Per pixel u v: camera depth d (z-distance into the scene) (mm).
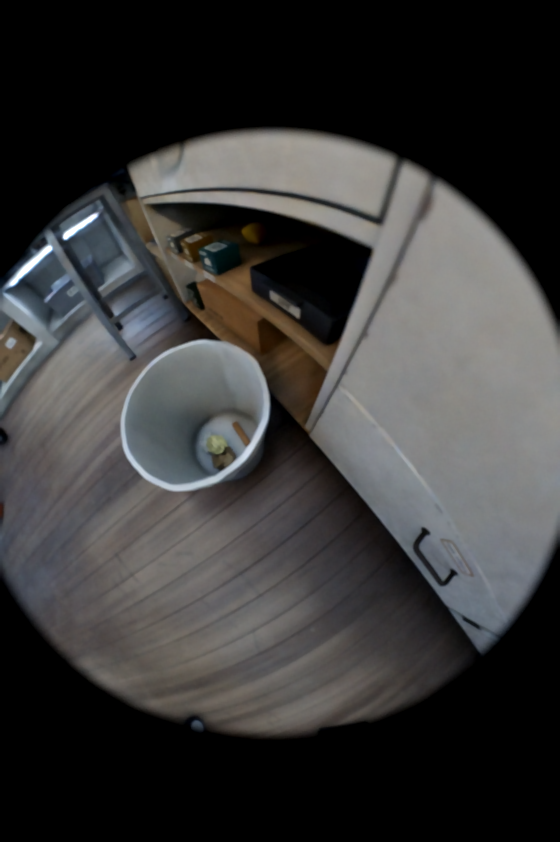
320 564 460
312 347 255
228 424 576
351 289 293
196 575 456
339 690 306
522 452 68
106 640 352
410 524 272
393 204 54
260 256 342
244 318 438
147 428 338
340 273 310
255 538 487
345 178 56
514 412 65
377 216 67
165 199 189
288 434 568
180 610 419
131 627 385
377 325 125
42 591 379
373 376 167
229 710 280
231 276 317
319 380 504
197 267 345
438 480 163
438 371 104
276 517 503
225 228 424
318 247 280
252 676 343
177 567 461
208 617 414
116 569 449
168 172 120
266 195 103
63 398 653
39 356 729
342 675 330
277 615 417
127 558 463
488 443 92
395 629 373
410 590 412
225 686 325
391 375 146
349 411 243
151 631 387
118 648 346
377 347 140
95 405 627
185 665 349
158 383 344
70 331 814
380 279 102
